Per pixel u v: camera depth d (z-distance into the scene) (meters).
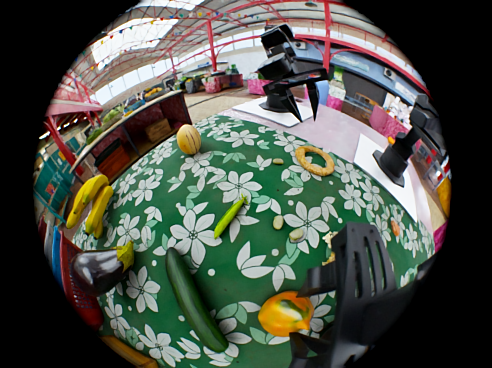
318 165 0.299
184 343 0.074
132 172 0.348
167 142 0.442
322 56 3.945
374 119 2.301
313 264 0.159
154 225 0.221
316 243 0.181
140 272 0.154
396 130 1.340
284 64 0.111
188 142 0.306
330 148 0.350
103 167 1.144
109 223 0.218
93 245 0.165
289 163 0.308
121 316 0.071
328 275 0.063
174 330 0.089
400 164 0.189
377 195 0.216
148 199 0.266
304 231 0.199
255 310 0.124
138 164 0.374
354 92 4.346
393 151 0.208
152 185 0.296
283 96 0.216
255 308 0.126
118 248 0.139
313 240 0.186
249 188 0.267
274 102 0.523
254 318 0.115
